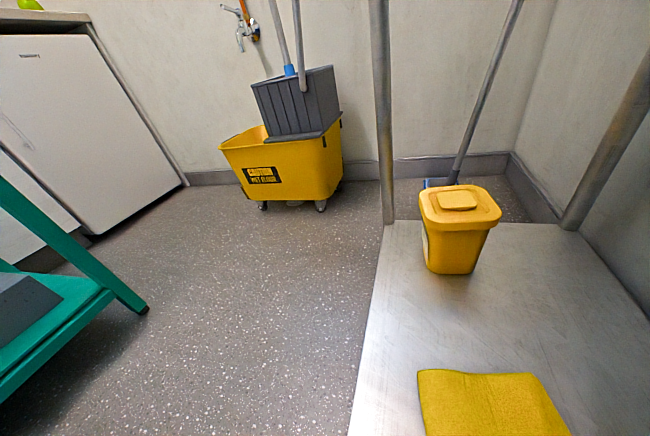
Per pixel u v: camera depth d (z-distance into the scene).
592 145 0.492
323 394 0.450
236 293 0.704
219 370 0.526
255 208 1.121
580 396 0.272
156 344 0.613
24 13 0.875
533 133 0.739
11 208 0.463
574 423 0.256
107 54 1.129
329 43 0.846
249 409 0.454
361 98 0.929
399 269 0.473
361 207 0.950
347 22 0.794
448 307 0.389
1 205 0.463
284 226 0.947
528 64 0.728
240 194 1.288
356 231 0.832
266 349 0.544
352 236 0.814
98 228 1.112
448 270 0.432
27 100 0.897
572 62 0.564
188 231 1.066
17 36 0.871
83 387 0.556
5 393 0.454
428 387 0.291
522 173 0.779
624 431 0.245
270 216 1.033
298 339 0.549
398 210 0.885
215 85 1.076
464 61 0.768
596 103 0.485
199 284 0.767
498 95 0.797
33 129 0.913
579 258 0.415
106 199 1.138
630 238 0.400
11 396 0.573
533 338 0.329
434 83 0.828
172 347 0.597
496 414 0.260
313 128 0.740
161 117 1.285
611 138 0.364
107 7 0.999
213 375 0.520
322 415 0.424
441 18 0.721
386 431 0.280
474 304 0.385
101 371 0.581
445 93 0.837
